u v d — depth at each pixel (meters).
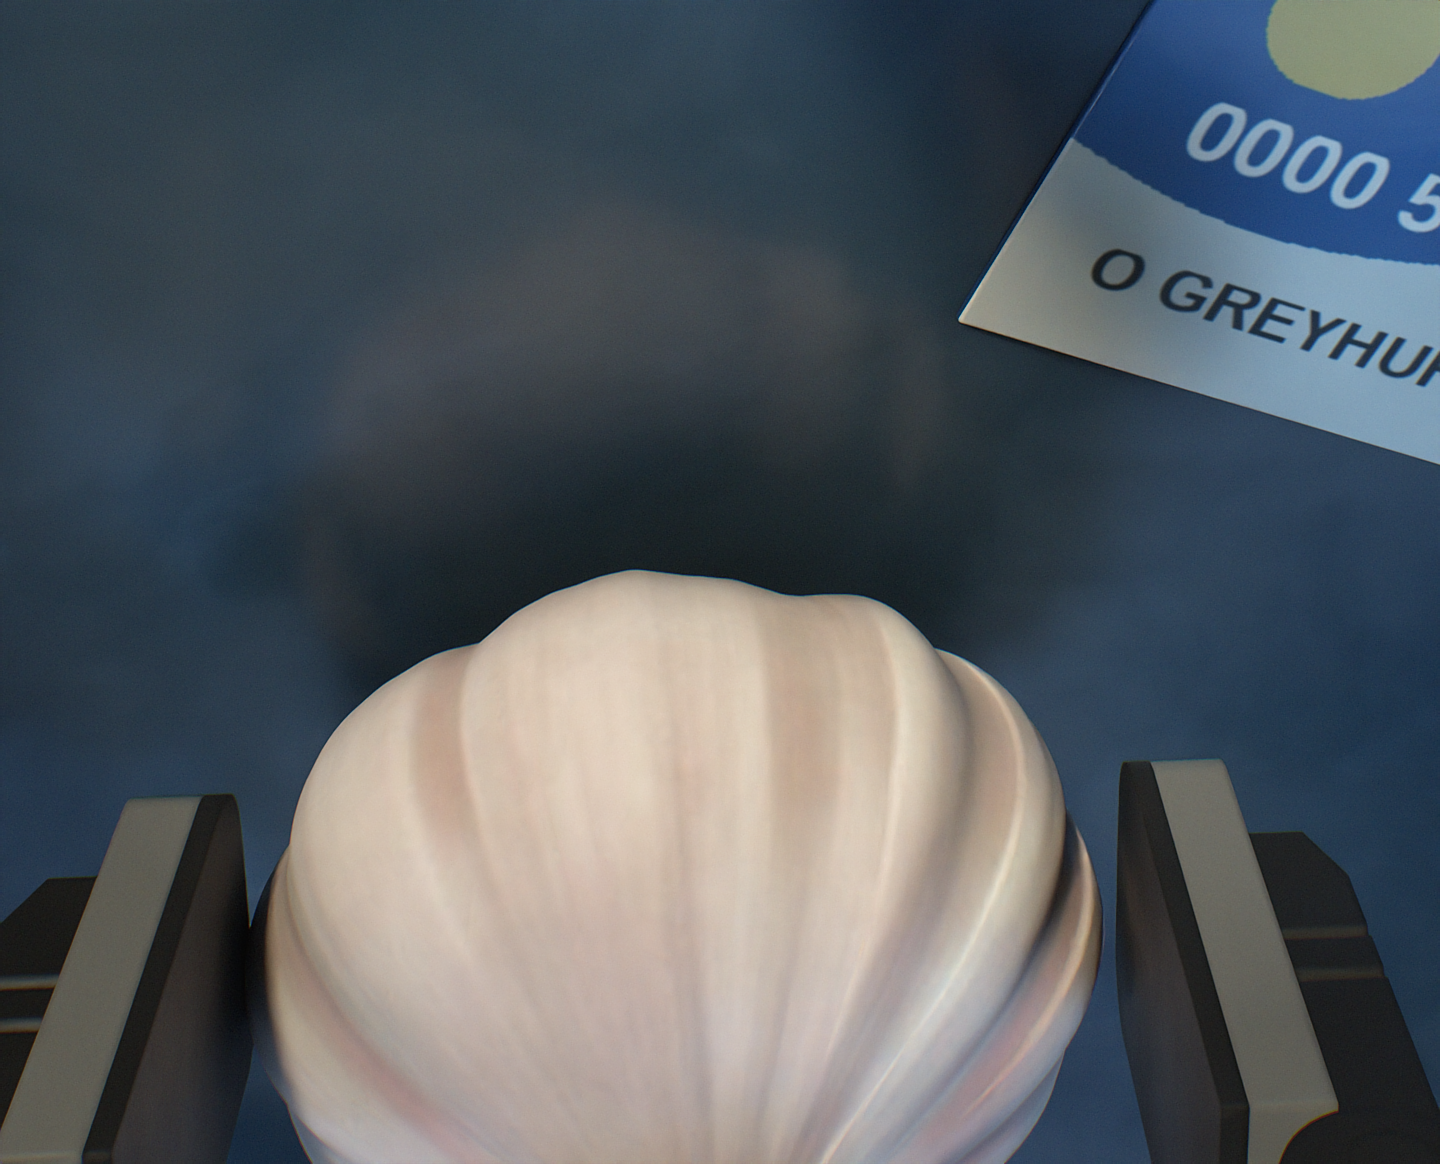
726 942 0.159
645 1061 0.159
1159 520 0.194
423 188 0.169
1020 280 0.179
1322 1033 0.154
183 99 0.163
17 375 0.173
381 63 0.163
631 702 0.163
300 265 0.171
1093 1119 0.236
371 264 0.172
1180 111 0.173
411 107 0.165
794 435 0.185
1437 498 0.197
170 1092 0.154
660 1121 0.159
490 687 0.167
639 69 0.166
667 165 0.170
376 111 0.165
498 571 0.189
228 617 0.188
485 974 0.160
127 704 0.191
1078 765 0.209
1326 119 0.174
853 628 0.174
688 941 0.159
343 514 0.184
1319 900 0.166
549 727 0.163
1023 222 0.176
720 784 0.161
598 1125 0.159
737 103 0.168
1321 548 0.198
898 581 0.195
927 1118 0.167
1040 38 0.169
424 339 0.176
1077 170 0.174
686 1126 0.158
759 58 0.167
